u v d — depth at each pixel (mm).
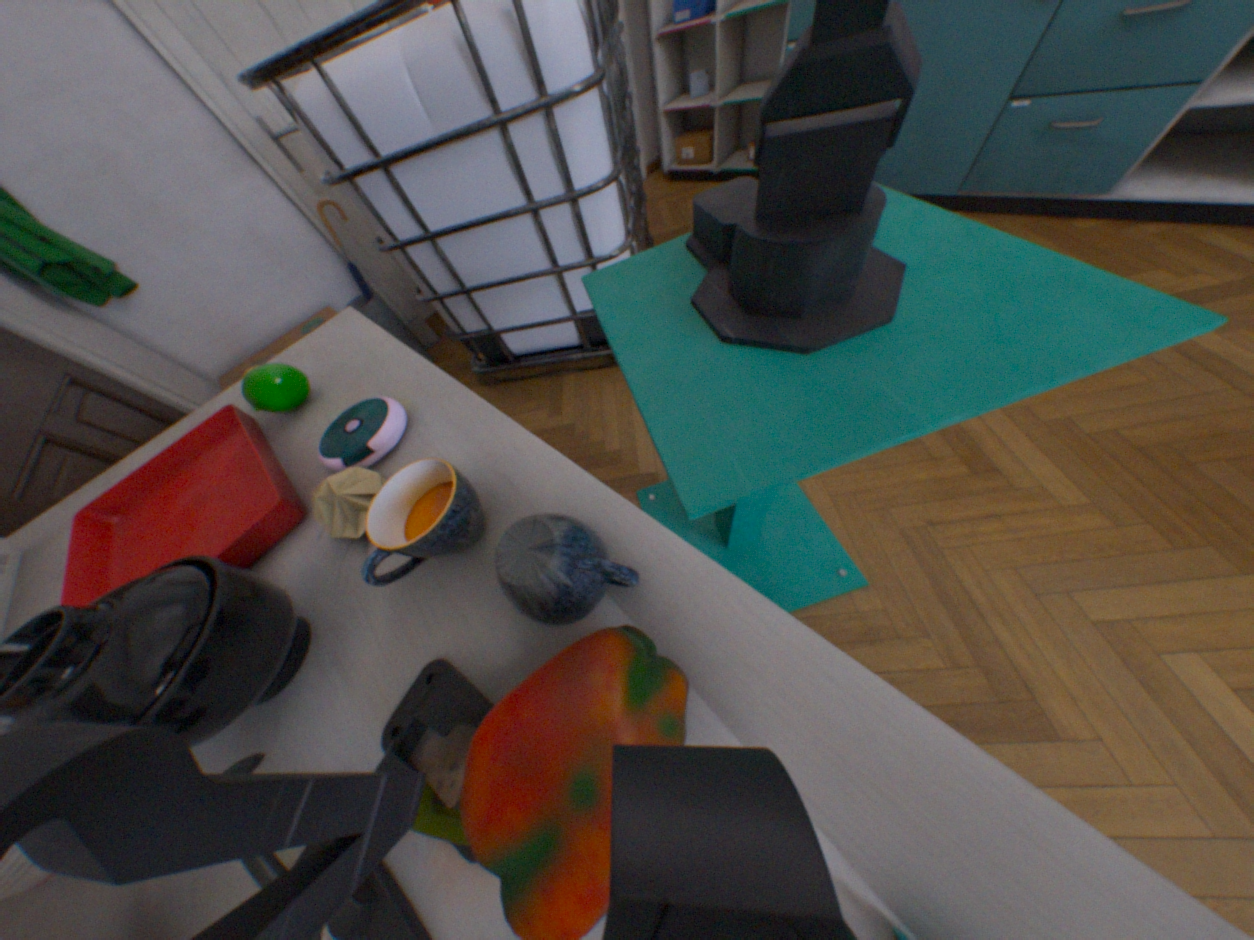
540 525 172
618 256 1196
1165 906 103
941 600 849
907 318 303
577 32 811
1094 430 974
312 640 228
